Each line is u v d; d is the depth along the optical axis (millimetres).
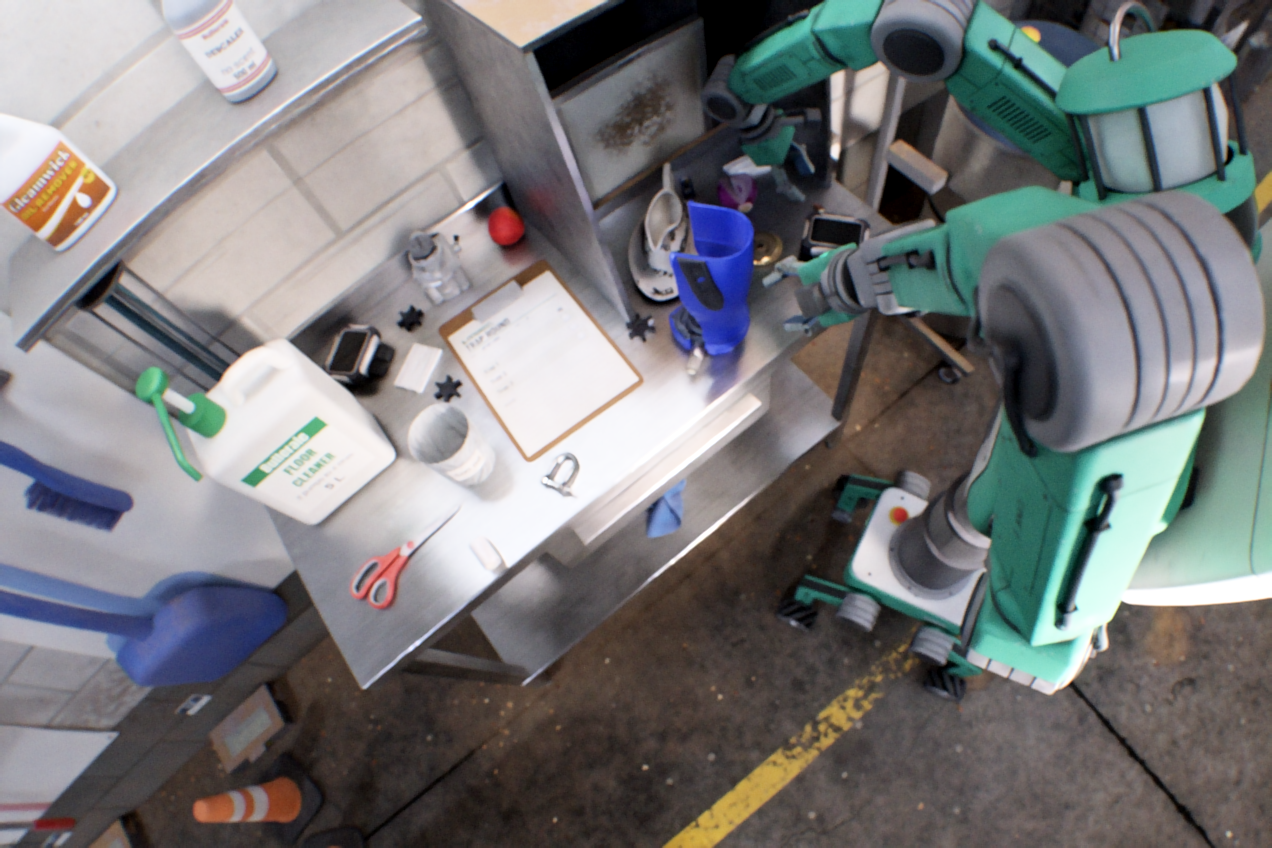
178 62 575
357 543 932
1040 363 241
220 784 1695
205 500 1107
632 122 974
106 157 590
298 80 581
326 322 1026
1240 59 1618
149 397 617
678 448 992
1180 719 1552
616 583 1599
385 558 909
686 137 1090
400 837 1623
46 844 1402
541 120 684
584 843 1591
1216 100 331
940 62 567
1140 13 342
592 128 943
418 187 971
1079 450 266
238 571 1317
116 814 1609
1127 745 1548
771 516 1830
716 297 813
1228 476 470
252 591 1372
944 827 1534
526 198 997
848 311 635
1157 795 1497
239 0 572
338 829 1620
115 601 1087
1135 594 571
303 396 743
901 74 612
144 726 1444
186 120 590
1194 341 211
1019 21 1150
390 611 894
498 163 986
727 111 826
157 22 522
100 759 1382
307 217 872
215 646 1288
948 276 356
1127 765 1531
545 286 1045
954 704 1629
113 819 1614
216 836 1644
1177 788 1495
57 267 539
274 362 728
